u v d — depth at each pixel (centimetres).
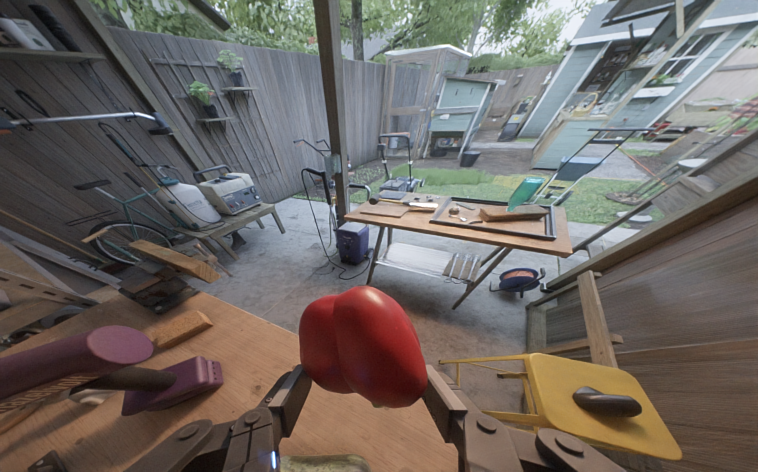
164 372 27.6
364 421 29.2
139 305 50.1
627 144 476.7
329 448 27.1
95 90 141.6
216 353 38.8
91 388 20.2
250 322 44.0
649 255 97.6
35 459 28.2
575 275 128.6
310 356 8.6
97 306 50.8
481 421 5.7
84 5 120.5
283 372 35.3
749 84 537.8
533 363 55.7
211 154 218.9
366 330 8.0
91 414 32.1
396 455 26.2
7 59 114.2
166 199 148.6
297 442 27.8
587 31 432.5
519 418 53.8
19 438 30.2
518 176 351.9
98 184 147.6
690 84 431.7
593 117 294.1
